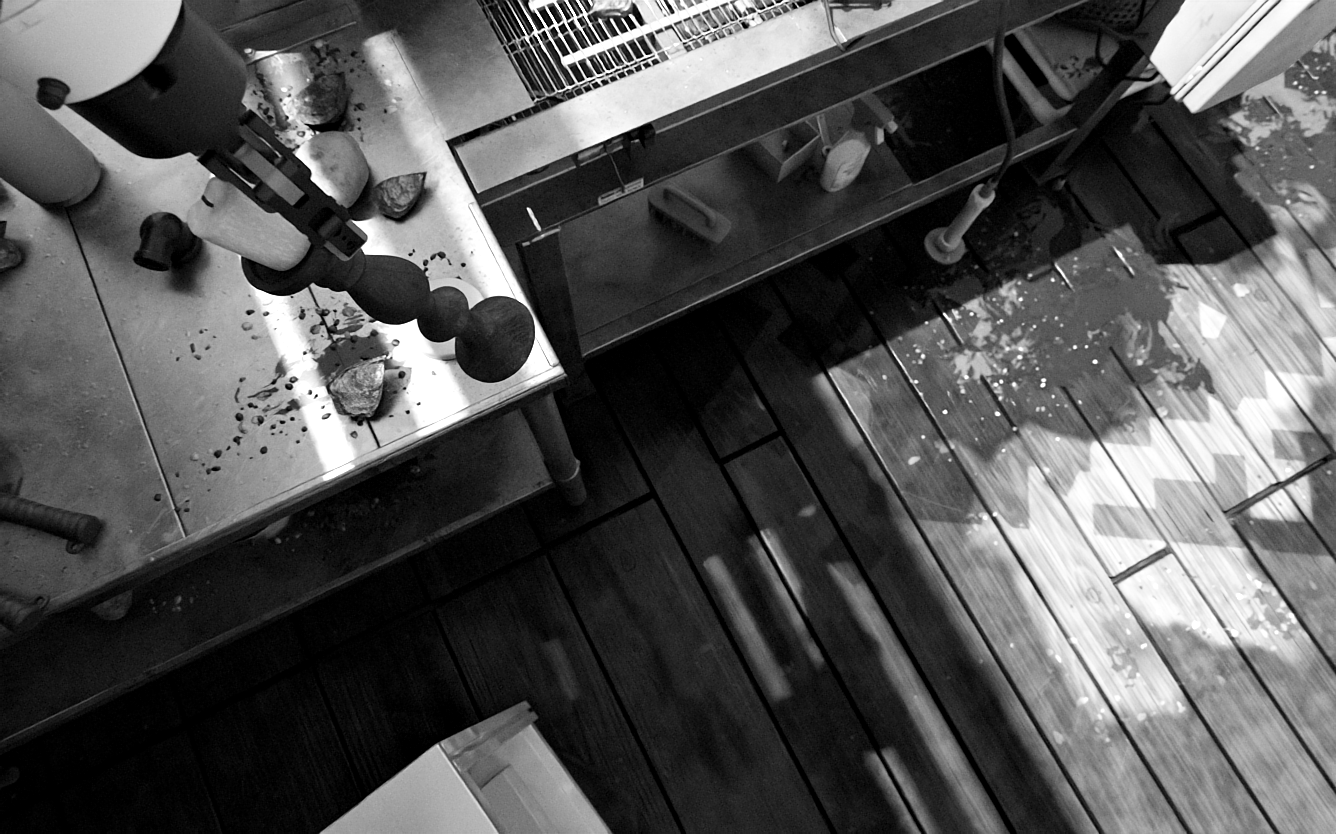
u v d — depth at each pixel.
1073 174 2.078
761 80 1.195
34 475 0.873
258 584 1.404
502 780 1.410
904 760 1.676
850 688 1.712
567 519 1.788
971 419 1.886
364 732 1.652
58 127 0.900
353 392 0.880
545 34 1.371
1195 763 1.695
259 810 1.605
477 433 1.493
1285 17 1.219
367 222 0.970
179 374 0.910
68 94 0.380
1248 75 1.371
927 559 1.793
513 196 1.150
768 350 1.914
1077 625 1.765
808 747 1.677
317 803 1.613
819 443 1.857
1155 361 1.941
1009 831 1.649
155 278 0.941
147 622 1.380
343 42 1.039
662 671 1.707
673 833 1.622
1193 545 1.823
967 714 1.706
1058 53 1.844
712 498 1.813
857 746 1.680
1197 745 1.705
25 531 0.857
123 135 0.419
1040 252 2.010
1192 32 1.362
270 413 0.902
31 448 0.881
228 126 0.438
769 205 1.772
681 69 1.046
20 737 1.323
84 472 0.876
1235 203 2.073
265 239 0.519
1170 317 1.977
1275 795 1.684
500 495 1.463
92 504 0.867
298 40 1.033
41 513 0.838
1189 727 1.715
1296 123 2.148
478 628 1.717
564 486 1.540
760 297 1.950
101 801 1.599
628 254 1.727
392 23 1.050
